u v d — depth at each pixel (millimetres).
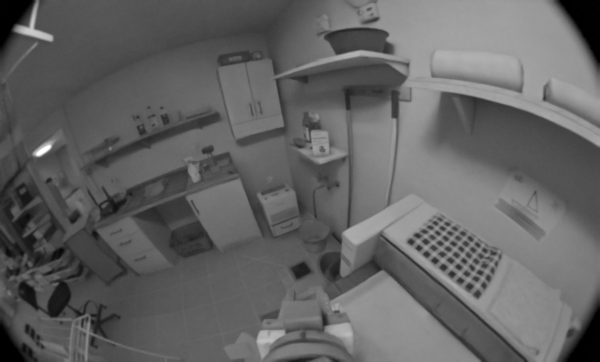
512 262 275
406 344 339
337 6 586
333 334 110
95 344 538
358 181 1134
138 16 418
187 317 1132
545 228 190
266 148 2085
